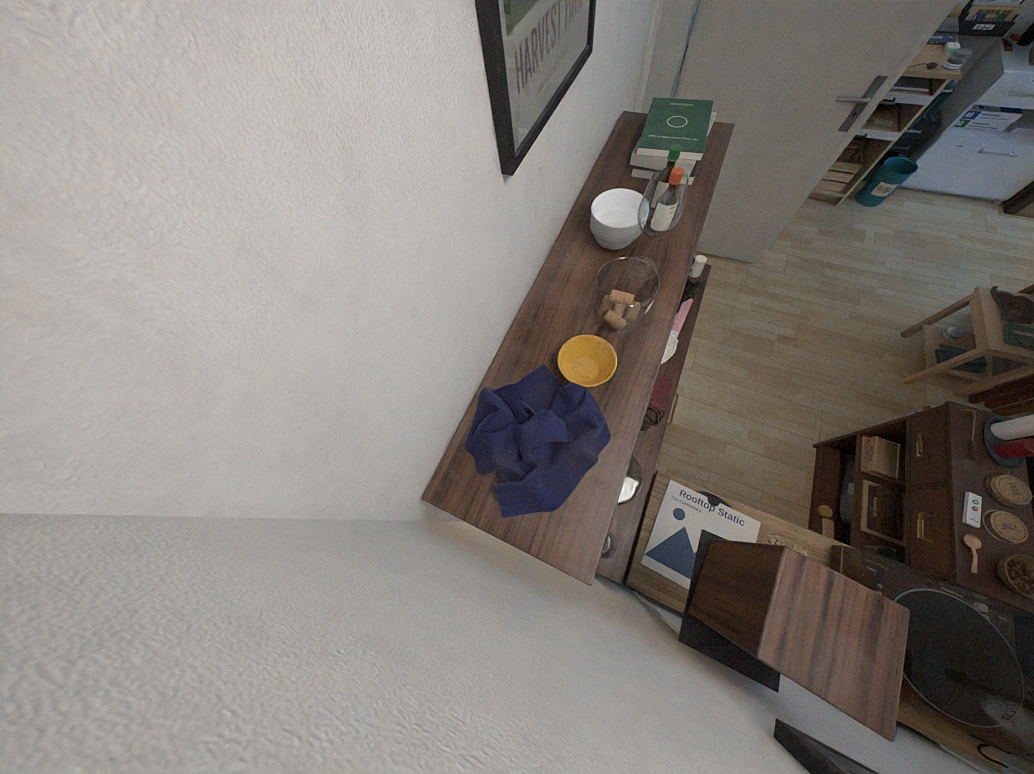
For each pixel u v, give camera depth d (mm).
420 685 165
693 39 1550
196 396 203
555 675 246
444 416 546
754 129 1745
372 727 129
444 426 559
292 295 238
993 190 2325
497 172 439
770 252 2445
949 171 2333
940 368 1763
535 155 529
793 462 1839
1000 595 976
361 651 170
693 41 1556
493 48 327
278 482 282
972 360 1783
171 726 97
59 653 102
